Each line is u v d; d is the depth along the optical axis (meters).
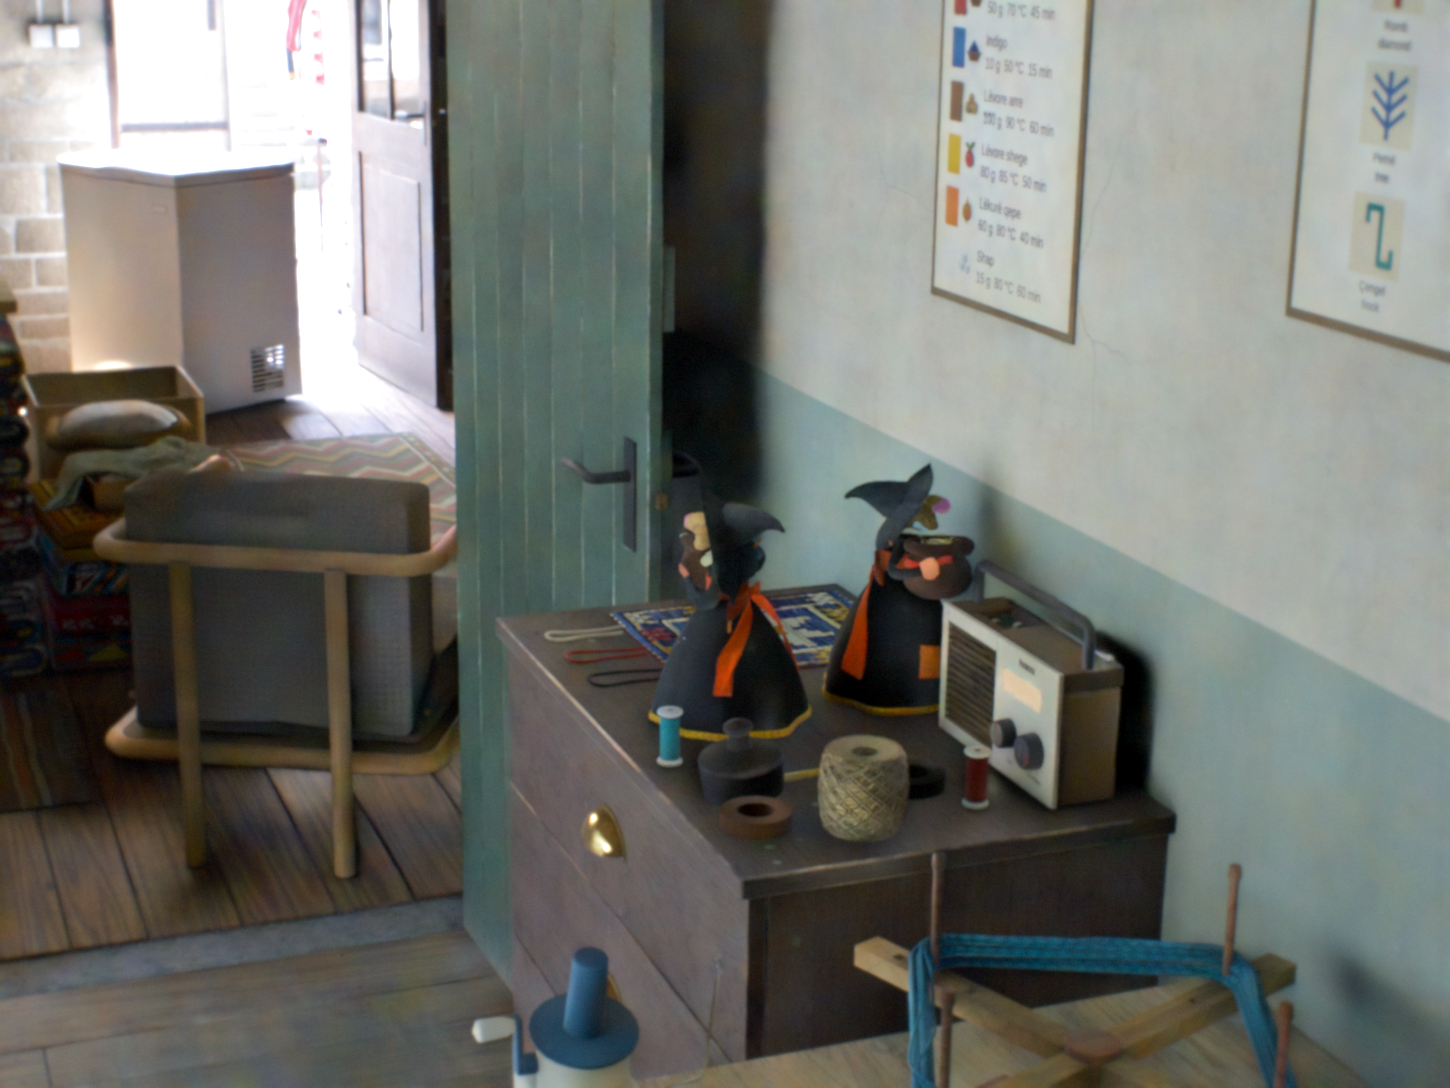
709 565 2.328
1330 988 1.957
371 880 4.187
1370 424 1.838
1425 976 1.833
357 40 8.321
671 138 3.306
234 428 7.682
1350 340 1.853
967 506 2.520
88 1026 3.636
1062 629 2.235
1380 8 1.776
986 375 2.451
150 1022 3.652
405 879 4.205
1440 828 1.799
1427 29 1.726
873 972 1.926
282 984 3.784
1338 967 1.943
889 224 2.644
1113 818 2.152
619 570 3.067
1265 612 2.001
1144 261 2.136
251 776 4.670
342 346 9.105
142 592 4.158
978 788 2.165
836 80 2.748
